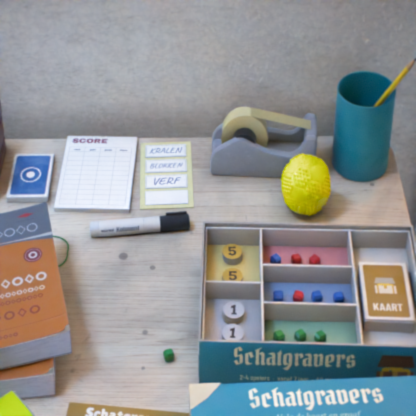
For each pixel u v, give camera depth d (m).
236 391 1.089
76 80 1.501
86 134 1.549
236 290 1.215
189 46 1.468
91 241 1.361
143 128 1.541
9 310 1.184
